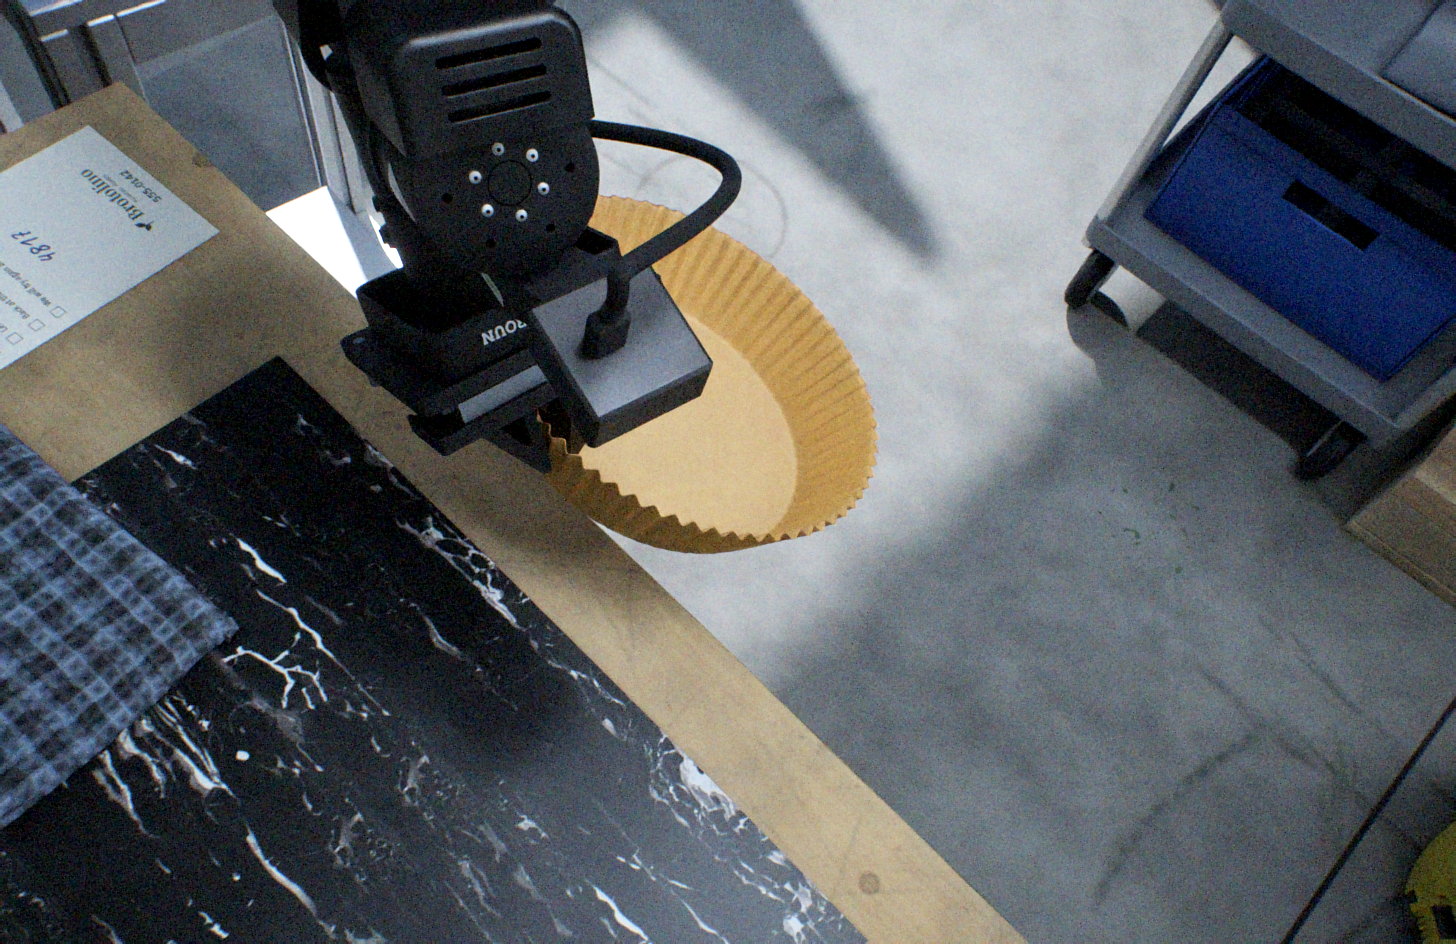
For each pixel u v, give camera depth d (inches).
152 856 20.90
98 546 22.63
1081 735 60.67
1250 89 65.29
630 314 14.52
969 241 74.00
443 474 24.73
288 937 20.60
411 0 14.82
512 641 23.29
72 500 22.91
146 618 22.24
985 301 72.12
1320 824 60.34
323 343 25.72
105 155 27.03
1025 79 80.60
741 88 77.10
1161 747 60.97
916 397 68.43
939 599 62.95
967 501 65.82
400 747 22.15
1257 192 63.12
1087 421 69.19
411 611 23.30
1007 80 80.36
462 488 24.64
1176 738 61.29
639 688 23.25
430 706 22.54
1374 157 66.93
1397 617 66.04
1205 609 64.76
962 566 64.00
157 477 23.87
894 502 65.19
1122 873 57.91
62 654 21.82
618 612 23.88
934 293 71.90
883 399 68.08
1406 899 59.32
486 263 15.39
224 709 22.08
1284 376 65.24
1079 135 78.99
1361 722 63.05
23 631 21.92
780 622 61.19
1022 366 70.34
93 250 25.95
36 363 24.67
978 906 22.31
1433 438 71.60
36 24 27.84
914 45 80.71
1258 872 58.86
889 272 72.17
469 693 22.74
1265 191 62.81
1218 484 68.40
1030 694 61.27
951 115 78.40
